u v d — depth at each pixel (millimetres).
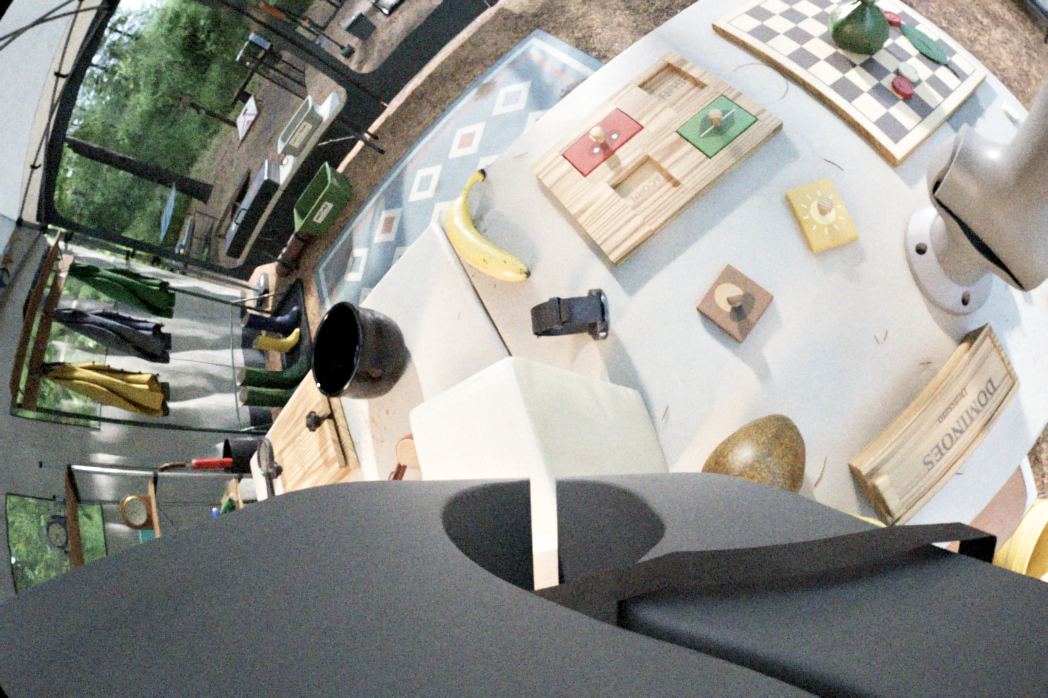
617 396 261
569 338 375
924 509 186
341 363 498
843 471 234
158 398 1233
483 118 1556
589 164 377
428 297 484
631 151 356
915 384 209
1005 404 134
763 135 287
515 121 1451
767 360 281
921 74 187
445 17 1671
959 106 167
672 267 333
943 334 197
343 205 2033
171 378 1594
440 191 1602
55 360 3651
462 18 1725
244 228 1774
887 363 226
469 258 418
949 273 180
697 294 319
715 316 300
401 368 466
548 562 349
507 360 154
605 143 371
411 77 1926
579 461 164
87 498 819
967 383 161
